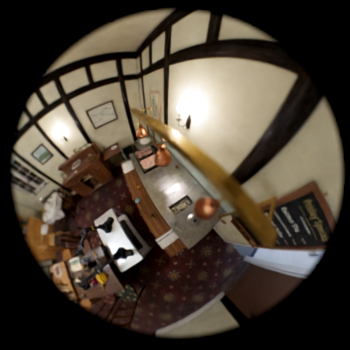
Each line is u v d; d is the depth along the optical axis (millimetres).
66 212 1020
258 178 451
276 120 200
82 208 1322
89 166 1237
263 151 345
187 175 1245
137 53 461
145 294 542
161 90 766
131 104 1342
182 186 1137
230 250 1199
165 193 1055
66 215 1071
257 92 200
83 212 1326
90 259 438
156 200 999
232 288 475
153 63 496
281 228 300
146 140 1762
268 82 122
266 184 403
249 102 272
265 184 410
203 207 457
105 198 1702
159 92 803
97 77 486
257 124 309
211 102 465
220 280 770
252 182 508
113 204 1657
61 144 709
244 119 360
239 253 1117
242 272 683
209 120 582
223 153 646
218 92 373
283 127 184
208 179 313
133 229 1306
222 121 497
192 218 886
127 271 819
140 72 771
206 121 611
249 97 253
